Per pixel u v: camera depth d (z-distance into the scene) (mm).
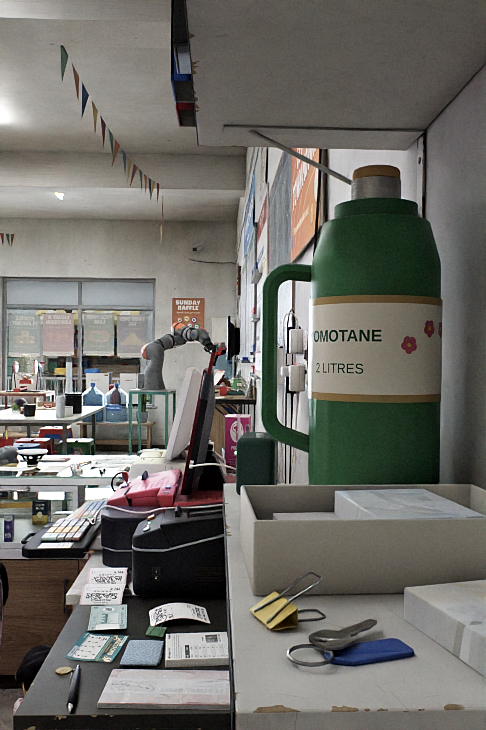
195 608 1297
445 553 464
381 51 589
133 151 6013
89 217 8891
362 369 618
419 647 378
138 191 6204
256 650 372
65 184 6060
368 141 834
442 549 464
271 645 378
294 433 690
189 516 1505
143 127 5380
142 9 3055
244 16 531
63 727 922
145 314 9206
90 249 9024
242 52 594
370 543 460
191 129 5417
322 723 309
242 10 522
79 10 3043
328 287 640
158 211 8484
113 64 4223
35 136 5626
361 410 621
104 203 8069
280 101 707
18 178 6042
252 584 458
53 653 1113
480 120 625
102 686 1003
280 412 2570
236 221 9058
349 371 623
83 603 1331
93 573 1460
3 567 1926
